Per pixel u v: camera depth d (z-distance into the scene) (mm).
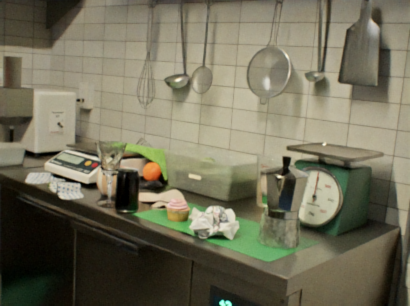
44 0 2505
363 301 1394
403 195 1499
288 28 1706
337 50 1599
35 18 2521
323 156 1380
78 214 1530
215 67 1922
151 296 1364
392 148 1510
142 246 1353
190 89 2012
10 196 1813
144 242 1365
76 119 2514
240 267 1144
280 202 1224
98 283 1513
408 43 1454
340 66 1526
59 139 2240
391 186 1521
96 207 1483
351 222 1428
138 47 2186
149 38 2044
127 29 2223
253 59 1808
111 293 1476
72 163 1818
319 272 1165
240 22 1831
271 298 1113
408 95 1467
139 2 2161
